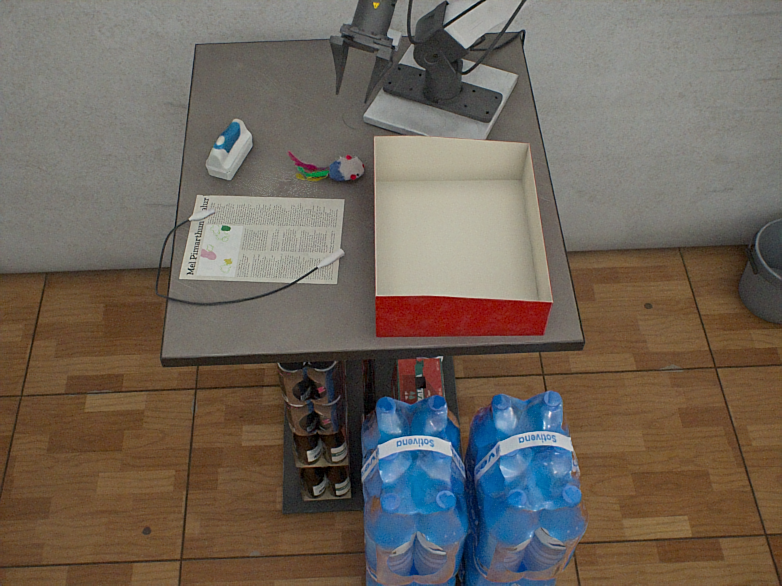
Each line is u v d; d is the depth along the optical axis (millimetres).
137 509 2125
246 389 2306
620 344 2360
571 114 2097
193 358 1265
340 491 2085
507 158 1400
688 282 2474
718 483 2129
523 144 1374
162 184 2251
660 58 1964
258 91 1577
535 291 1313
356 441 2203
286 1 1809
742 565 2015
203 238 1386
